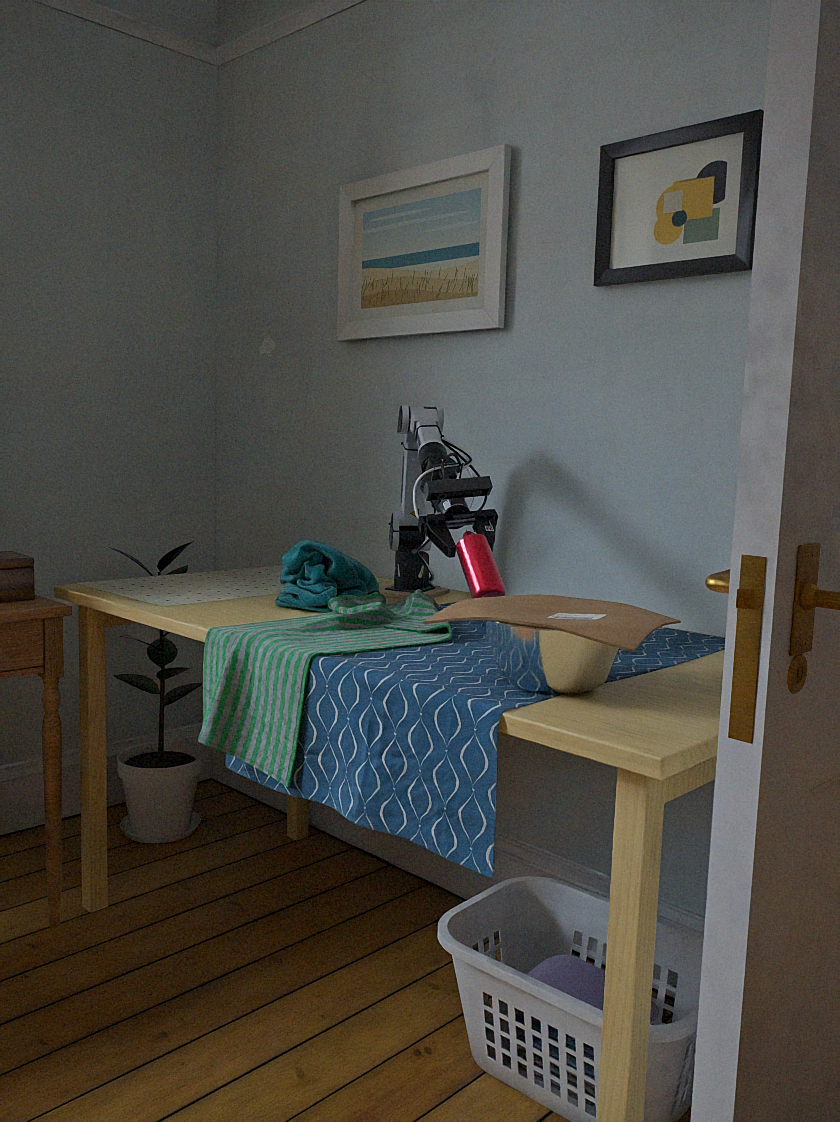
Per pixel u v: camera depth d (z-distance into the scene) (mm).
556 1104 1617
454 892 2393
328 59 2551
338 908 2312
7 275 2525
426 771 1360
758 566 866
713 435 1847
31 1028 1812
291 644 1603
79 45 2595
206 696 1744
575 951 2140
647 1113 1529
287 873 2496
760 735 875
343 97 2520
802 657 907
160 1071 1701
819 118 816
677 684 1443
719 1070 928
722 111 1792
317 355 2663
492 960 1637
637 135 1920
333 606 1897
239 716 1640
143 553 2901
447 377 2325
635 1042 1205
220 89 2901
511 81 2131
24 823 2700
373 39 2427
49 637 2088
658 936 1784
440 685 1383
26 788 2693
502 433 2215
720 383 1830
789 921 961
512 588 2225
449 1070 1728
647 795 1159
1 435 2559
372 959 2089
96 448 2756
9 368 2555
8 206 2508
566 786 2152
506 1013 1893
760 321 851
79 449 2720
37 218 2565
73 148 2614
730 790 901
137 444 2848
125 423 2813
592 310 2022
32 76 2516
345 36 2499
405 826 1402
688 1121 1615
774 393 845
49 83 2549
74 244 2645
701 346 1853
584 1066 1629
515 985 1591
